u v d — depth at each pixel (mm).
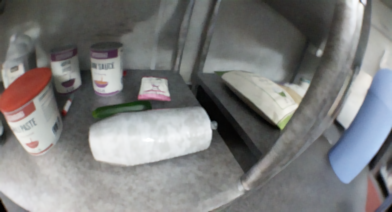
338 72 114
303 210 410
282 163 329
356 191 397
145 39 657
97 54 353
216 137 422
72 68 354
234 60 970
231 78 681
